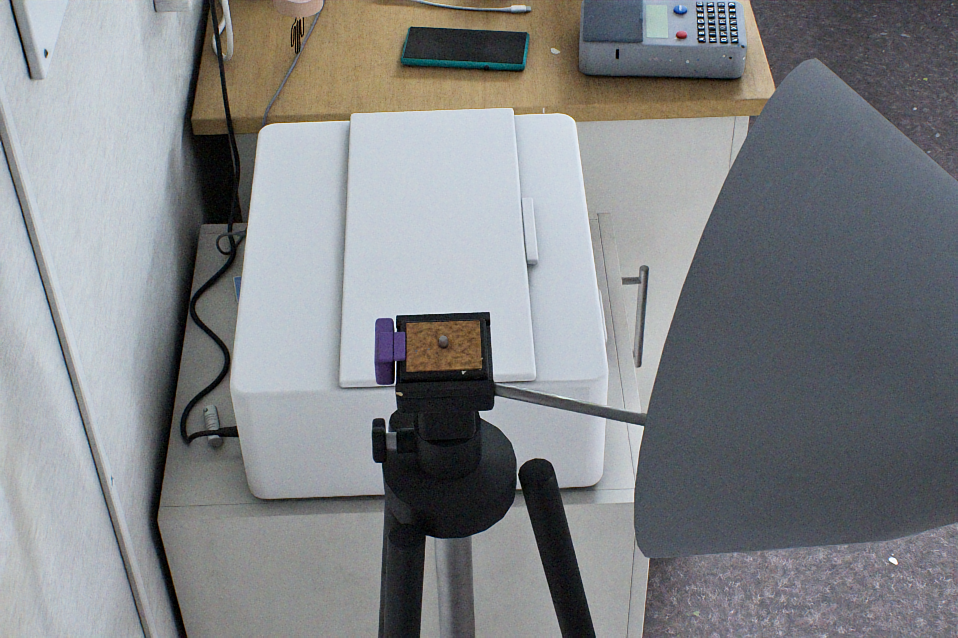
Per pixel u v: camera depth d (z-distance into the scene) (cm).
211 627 167.3
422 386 93.5
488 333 97.7
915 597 221.5
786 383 50.6
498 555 160.3
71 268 128.2
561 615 113.7
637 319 194.3
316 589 163.2
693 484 52.6
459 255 156.8
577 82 187.0
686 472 52.3
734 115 185.4
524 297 152.1
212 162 204.9
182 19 186.0
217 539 156.9
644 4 190.4
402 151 169.4
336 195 165.9
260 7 200.4
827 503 53.0
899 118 303.9
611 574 163.3
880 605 220.6
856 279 50.6
